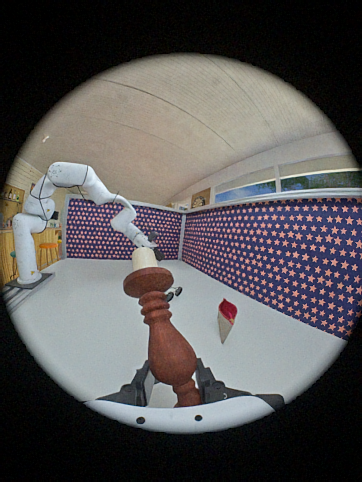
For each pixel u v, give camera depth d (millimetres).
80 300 287
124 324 261
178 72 275
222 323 254
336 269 170
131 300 394
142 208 951
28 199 153
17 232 137
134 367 137
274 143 792
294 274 321
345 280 133
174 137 1160
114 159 1700
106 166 1943
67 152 1124
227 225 680
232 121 734
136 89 412
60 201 3113
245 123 702
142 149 1450
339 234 167
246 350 196
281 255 382
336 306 140
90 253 752
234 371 140
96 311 271
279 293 365
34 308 132
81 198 631
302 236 302
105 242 816
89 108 466
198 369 60
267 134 721
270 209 431
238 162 1398
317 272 236
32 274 199
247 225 551
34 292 180
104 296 367
